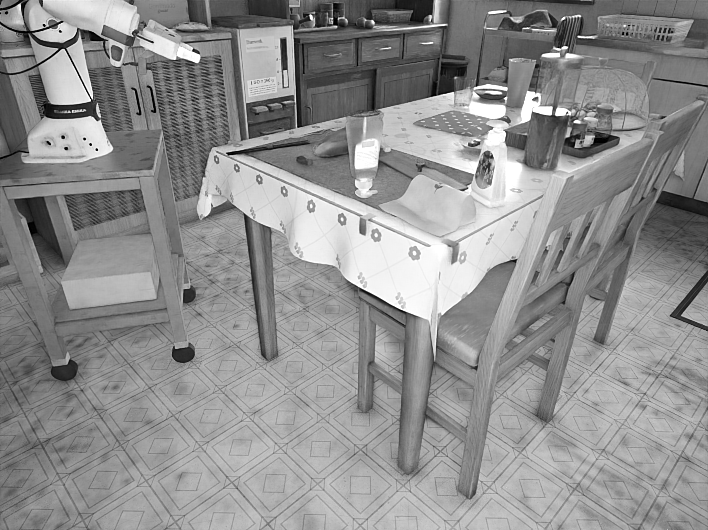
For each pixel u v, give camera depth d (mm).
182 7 2322
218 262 2195
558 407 1500
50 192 1269
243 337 1757
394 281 942
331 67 2731
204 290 2005
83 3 1021
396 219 963
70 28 1181
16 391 1520
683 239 2455
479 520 1189
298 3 2913
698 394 1555
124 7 1055
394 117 1614
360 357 1378
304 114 2728
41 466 1296
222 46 2261
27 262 1341
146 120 2154
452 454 1349
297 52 2564
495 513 1205
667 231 2528
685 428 1439
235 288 2021
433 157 1280
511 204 1033
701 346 1755
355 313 1889
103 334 1759
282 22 2401
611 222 1116
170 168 2303
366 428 1420
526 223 1062
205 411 1464
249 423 1429
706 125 2499
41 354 1664
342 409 1479
